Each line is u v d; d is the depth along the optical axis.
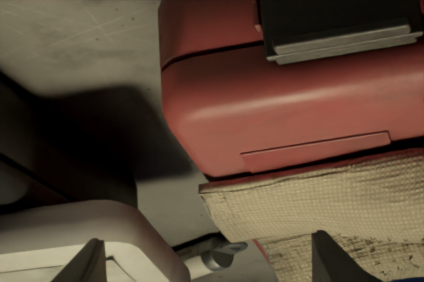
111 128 0.594
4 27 0.492
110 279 0.547
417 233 0.485
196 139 0.460
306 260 0.552
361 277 0.205
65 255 0.521
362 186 0.480
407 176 0.471
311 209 0.498
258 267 0.826
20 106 0.538
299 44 0.420
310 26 0.427
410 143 0.477
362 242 0.546
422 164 0.469
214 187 0.497
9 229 0.523
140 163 0.638
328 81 0.430
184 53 0.448
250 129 0.455
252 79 0.436
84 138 0.603
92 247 0.229
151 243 0.541
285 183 0.489
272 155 0.477
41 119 0.554
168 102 0.448
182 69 0.446
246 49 0.441
